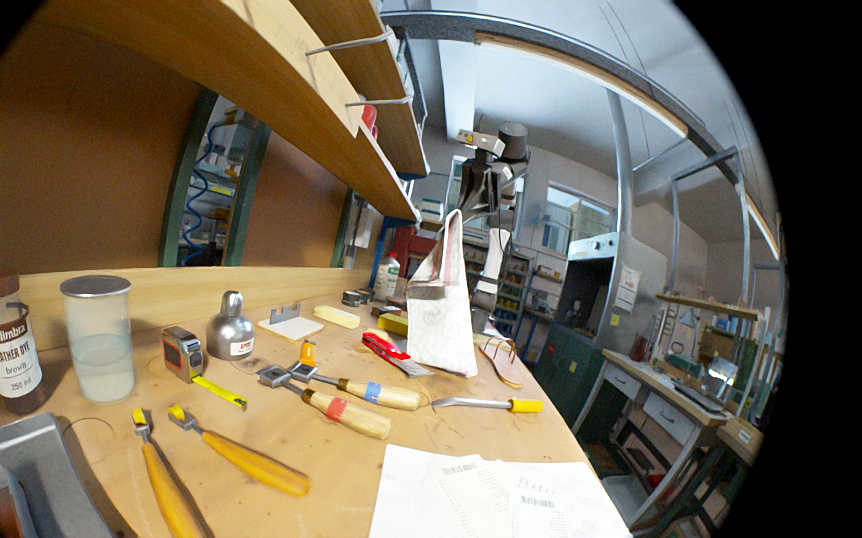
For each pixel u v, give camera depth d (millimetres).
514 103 2279
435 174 3825
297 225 768
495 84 2074
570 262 1842
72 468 53
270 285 593
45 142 89
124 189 257
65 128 111
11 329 51
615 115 1019
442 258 395
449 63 1721
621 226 1244
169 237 352
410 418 272
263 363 327
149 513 74
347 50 395
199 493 111
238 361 312
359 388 293
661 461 452
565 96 1613
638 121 1065
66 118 104
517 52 661
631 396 682
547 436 240
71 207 175
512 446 225
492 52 1542
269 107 334
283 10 118
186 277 360
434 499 151
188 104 295
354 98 296
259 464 141
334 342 472
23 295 96
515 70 1662
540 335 3419
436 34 811
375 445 216
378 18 279
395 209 1072
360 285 1251
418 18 760
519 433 251
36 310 116
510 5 790
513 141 320
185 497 102
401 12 828
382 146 966
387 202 968
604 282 1648
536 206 3035
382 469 184
